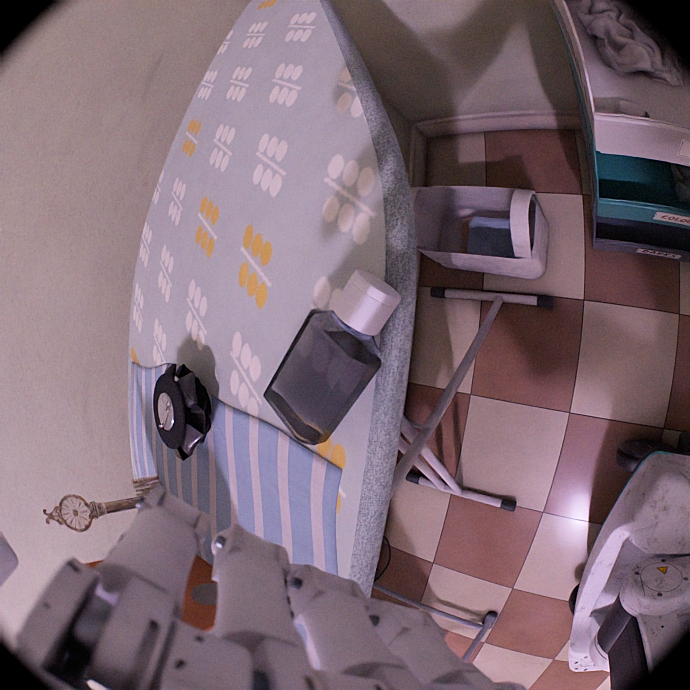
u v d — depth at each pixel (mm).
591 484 766
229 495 257
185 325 294
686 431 588
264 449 228
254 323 234
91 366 418
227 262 255
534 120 790
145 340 355
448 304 1052
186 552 51
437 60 651
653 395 667
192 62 430
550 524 830
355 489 184
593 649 340
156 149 437
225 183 262
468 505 998
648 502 407
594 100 318
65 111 298
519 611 843
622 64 256
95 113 338
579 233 795
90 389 419
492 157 937
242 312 242
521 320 915
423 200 917
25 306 326
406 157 1002
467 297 992
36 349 346
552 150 814
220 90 285
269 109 232
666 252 567
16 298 313
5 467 302
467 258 838
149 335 348
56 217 340
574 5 277
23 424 332
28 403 339
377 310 154
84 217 375
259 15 259
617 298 737
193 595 230
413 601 1036
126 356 462
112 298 433
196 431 243
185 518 64
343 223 189
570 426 821
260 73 244
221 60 294
